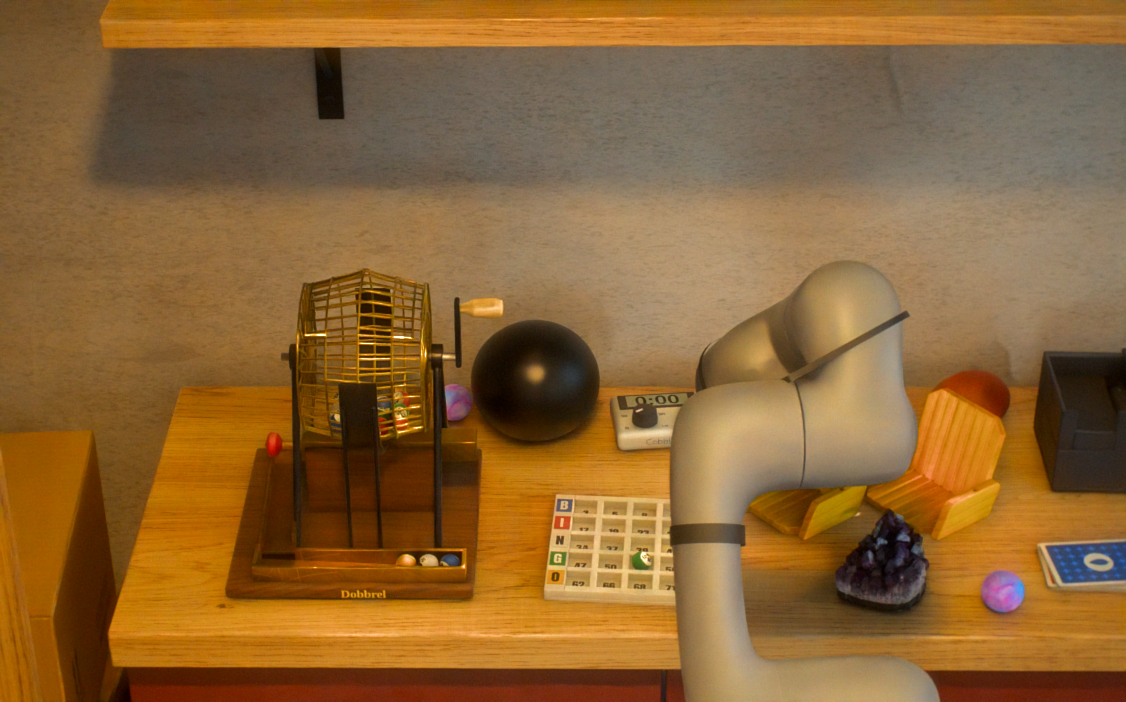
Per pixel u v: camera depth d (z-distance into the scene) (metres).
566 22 1.648
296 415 1.832
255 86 1.967
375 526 1.880
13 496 1.990
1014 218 2.019
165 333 2.109
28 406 2.158
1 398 2.154
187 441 2.032
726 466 1.459
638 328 2.093
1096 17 1.636
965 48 1.930
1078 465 1.916
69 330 2.110
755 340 1.612
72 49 1.952
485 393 1.976
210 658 1.788
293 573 1.805
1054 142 1.977
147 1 1.691
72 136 1.998
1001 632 1.761
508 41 1.658
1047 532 1.883
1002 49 1.930
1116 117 1.962
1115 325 2.078
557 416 1.965
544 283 2.069
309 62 1.953
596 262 2.055
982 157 1.987
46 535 1.935
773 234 2.034
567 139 1.987
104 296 2.088
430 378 1.895
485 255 2.054
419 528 1.877
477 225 2.037
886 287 1.501
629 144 1.989
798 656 1.771
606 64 1.947
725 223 2.029
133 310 2.096
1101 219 2.017
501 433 2.036
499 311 1.798
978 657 1.767
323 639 1.774
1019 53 1.931
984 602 1.796
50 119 1.990
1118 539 1.859
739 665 1.439
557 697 1.827
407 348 2.111
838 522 1.897
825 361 1.476
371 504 1.895
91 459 2.068
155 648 1.783
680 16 1.647
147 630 1.780
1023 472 1.965
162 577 1.844
